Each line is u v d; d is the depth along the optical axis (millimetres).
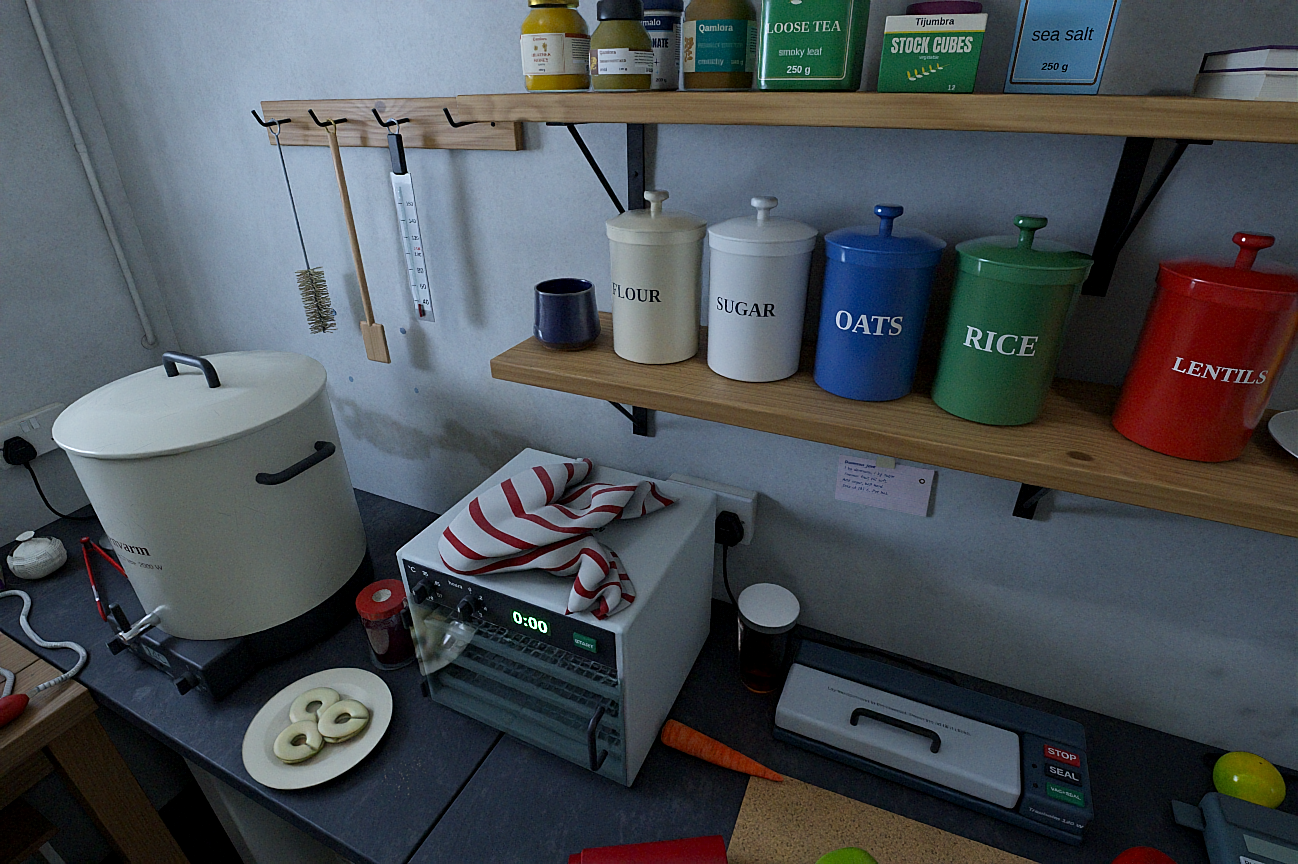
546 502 819
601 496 832
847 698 880
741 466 1013
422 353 1199
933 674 994
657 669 835
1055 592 883
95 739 1027
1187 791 817
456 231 1047
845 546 996
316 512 995
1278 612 770
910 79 544
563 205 946
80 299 1342
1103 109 460
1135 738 887
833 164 770
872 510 950
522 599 752
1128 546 814
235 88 1118
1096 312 721
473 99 670
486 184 986
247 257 1297
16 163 1199
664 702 897
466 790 836
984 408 644
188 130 1215
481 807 816
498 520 788
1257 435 628
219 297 1394
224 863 1592
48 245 1274
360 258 1090
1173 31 593
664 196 745
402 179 979
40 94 1210
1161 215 658
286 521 951
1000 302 596
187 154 1244
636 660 751
